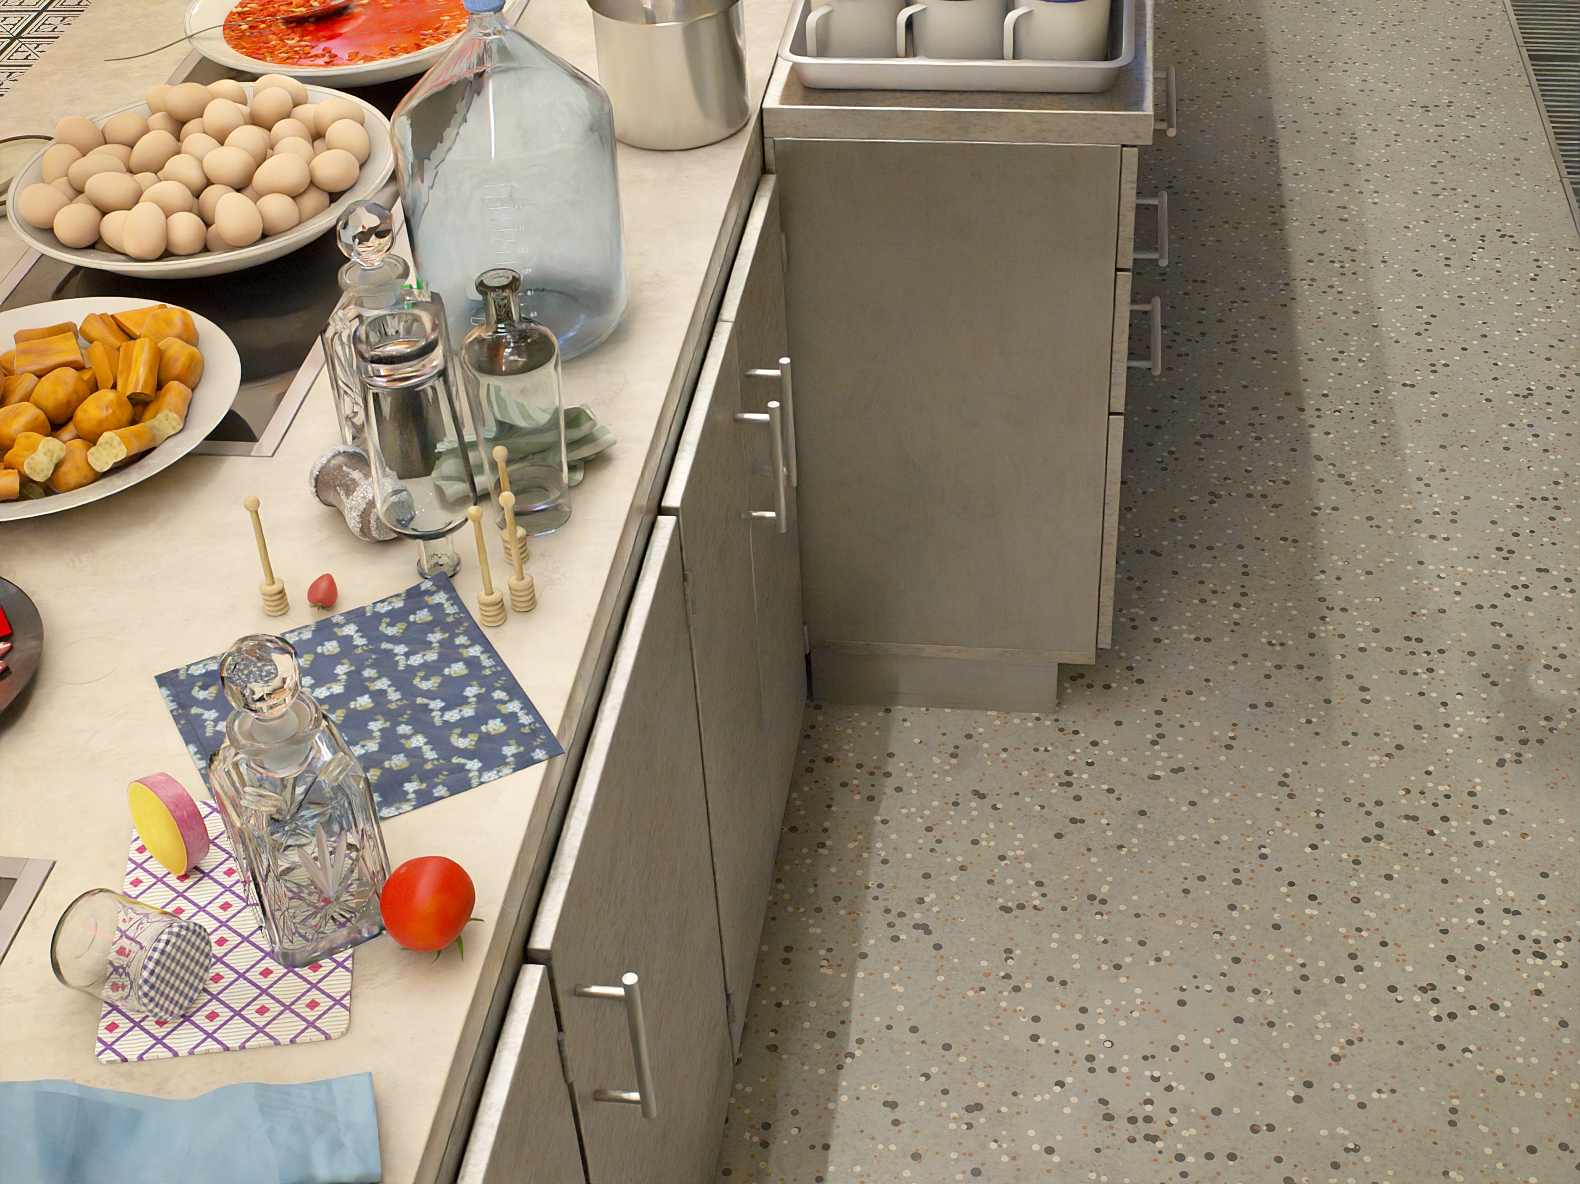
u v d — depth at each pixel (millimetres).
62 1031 1380
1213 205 4016
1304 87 4394
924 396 2613
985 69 2375
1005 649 2845
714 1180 2343
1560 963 2526
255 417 1945
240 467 1882
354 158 2146
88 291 2144
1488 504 3244
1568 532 3181
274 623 1706
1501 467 3318
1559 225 3903
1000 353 2561
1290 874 2663
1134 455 3388
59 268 2185
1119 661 2998
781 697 2640
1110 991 2529
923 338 2562
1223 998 2511
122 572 1769
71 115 2474
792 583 2694
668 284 2097
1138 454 3389
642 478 1855
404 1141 1300
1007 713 2923
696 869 2089
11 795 1561
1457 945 2557
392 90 2480
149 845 1494
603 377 1970
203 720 1615
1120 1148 2351
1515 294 3719
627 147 2335
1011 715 2920
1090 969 2557
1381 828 2717
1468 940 2562
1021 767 2838
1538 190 4010
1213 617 3064
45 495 1828
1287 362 3580
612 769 1687
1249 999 2508
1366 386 3512
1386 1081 2404
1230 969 2546
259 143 2150
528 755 1568
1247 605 3081
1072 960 2569
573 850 1586
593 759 1664
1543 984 2502
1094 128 2364
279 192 2104
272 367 2011
